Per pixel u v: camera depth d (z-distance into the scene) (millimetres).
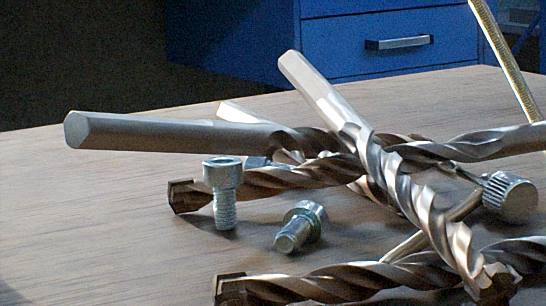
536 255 252
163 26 2942
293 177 307
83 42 2837
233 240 288
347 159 308
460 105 448
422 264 245
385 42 2443
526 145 309
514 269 248
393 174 266
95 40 2852
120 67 2900
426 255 246
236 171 291
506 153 310
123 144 243
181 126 256
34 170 368
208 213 313
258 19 2477
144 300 248
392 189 263
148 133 246
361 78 2471
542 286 246
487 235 284
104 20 2856
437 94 473
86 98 2867
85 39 2838
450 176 313
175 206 307
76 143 234
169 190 308
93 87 2871
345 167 309
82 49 2839
